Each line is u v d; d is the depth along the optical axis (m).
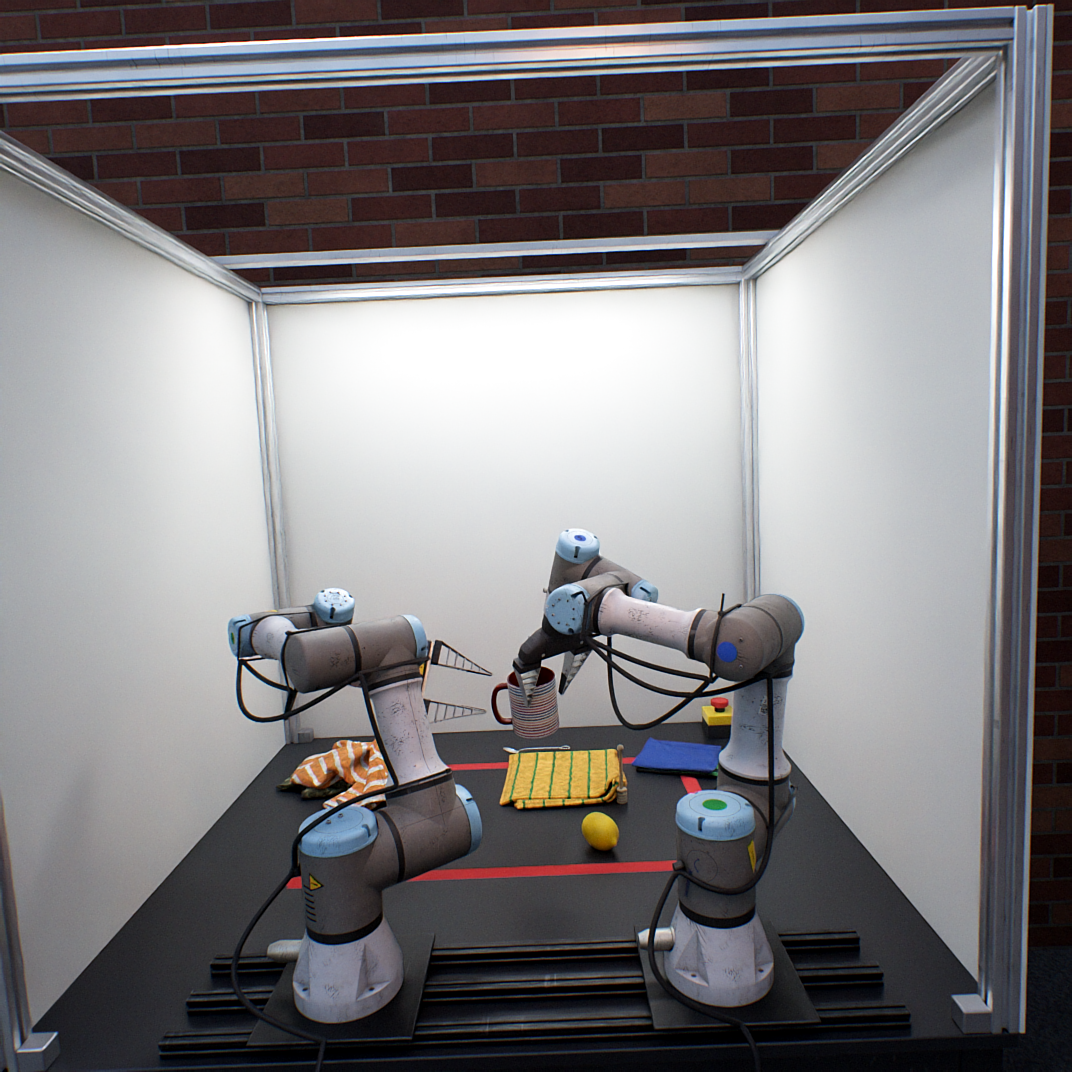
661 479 1.739
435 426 1.726
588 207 1.894
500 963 0.964
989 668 0.794
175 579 1.284
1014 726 0.785
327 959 0.851
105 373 1.102
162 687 1.225
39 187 0.959
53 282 0.992
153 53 0.709
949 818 0.944
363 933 0.864
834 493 1.269
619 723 1.803
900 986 0.897
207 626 1.397
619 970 0.946
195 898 1.149
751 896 0.862
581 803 1.388
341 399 1.719
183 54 0.709
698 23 0.706
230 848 1.296
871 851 1.183
